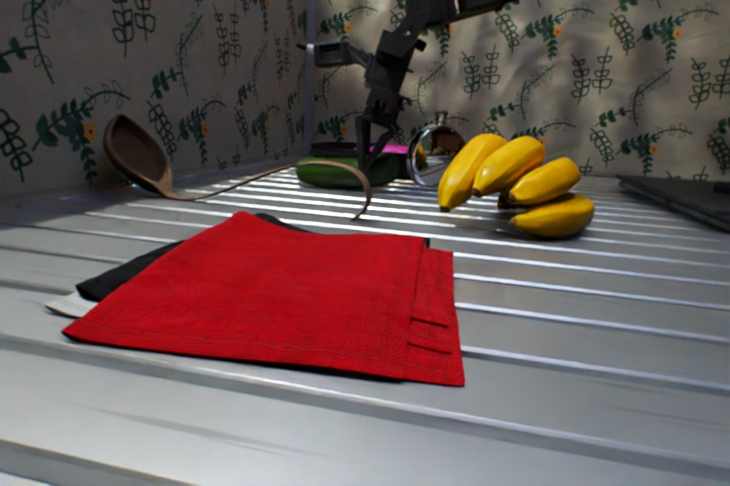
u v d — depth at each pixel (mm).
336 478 135
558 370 212
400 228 453
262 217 385
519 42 1063
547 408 175
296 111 1137
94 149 543
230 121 837
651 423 169
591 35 1029
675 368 210
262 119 961
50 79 478
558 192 438
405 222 481
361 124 606
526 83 1079
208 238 308
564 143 1092
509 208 575
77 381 175
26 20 446
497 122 1113
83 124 524
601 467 146
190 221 434
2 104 433
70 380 176
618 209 638
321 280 259
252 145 930
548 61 1059
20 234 361
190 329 211
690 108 1021
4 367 182
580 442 160
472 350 219
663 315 272
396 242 344
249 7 859
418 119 1151
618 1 1003
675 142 1043
